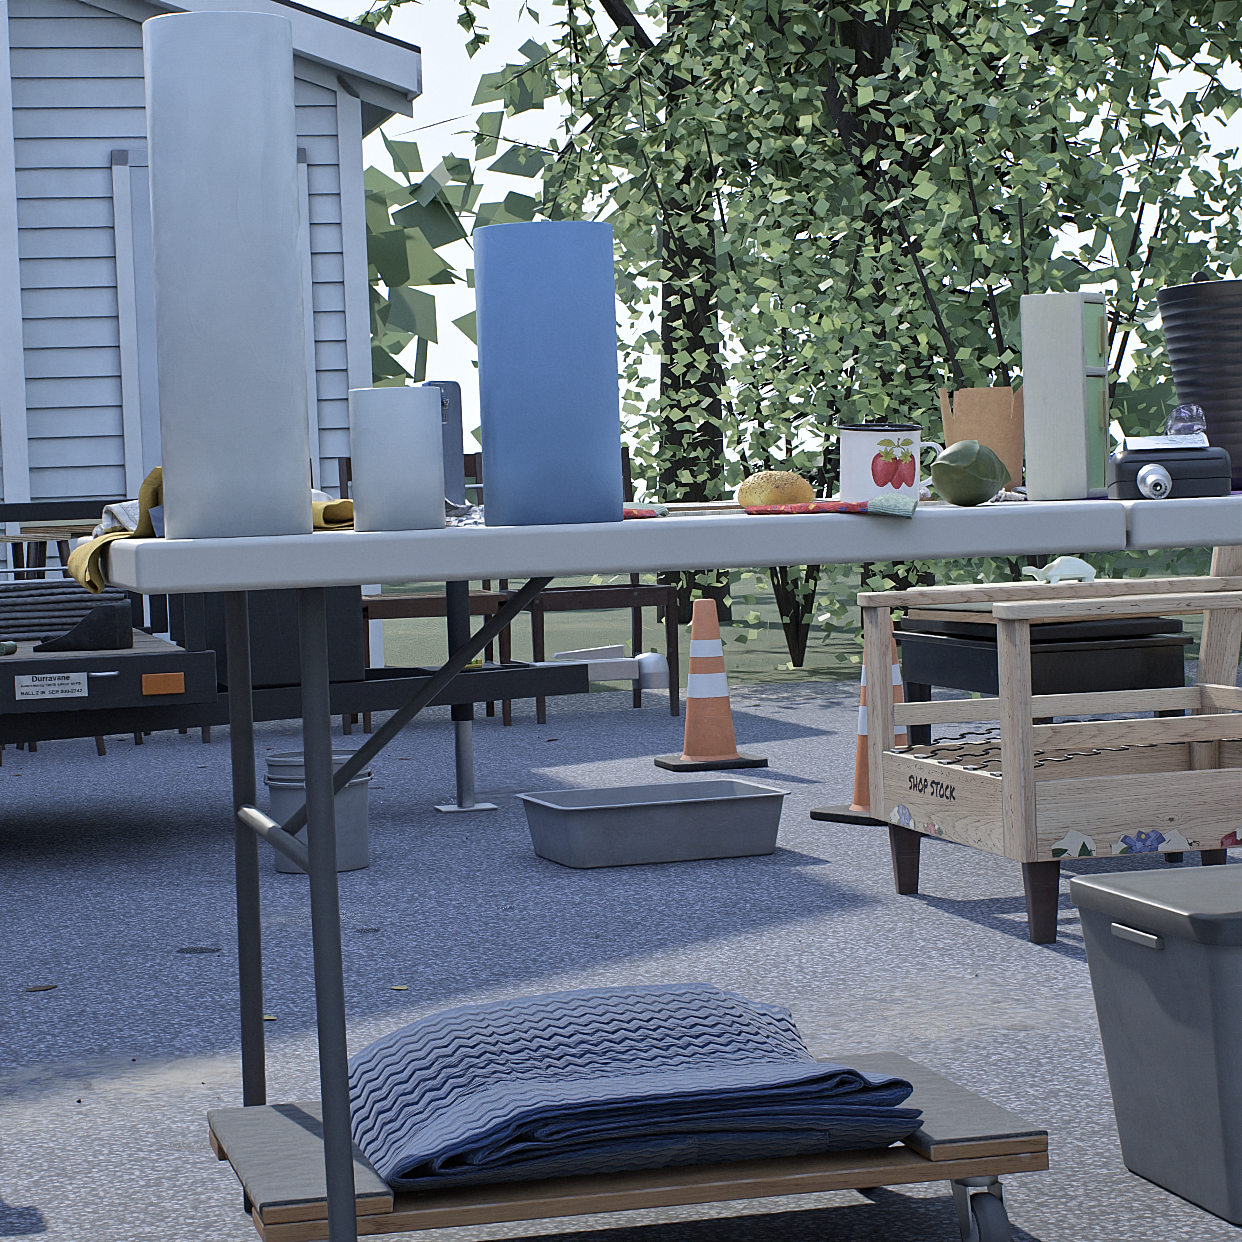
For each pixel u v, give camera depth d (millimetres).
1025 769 4944
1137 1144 3311
